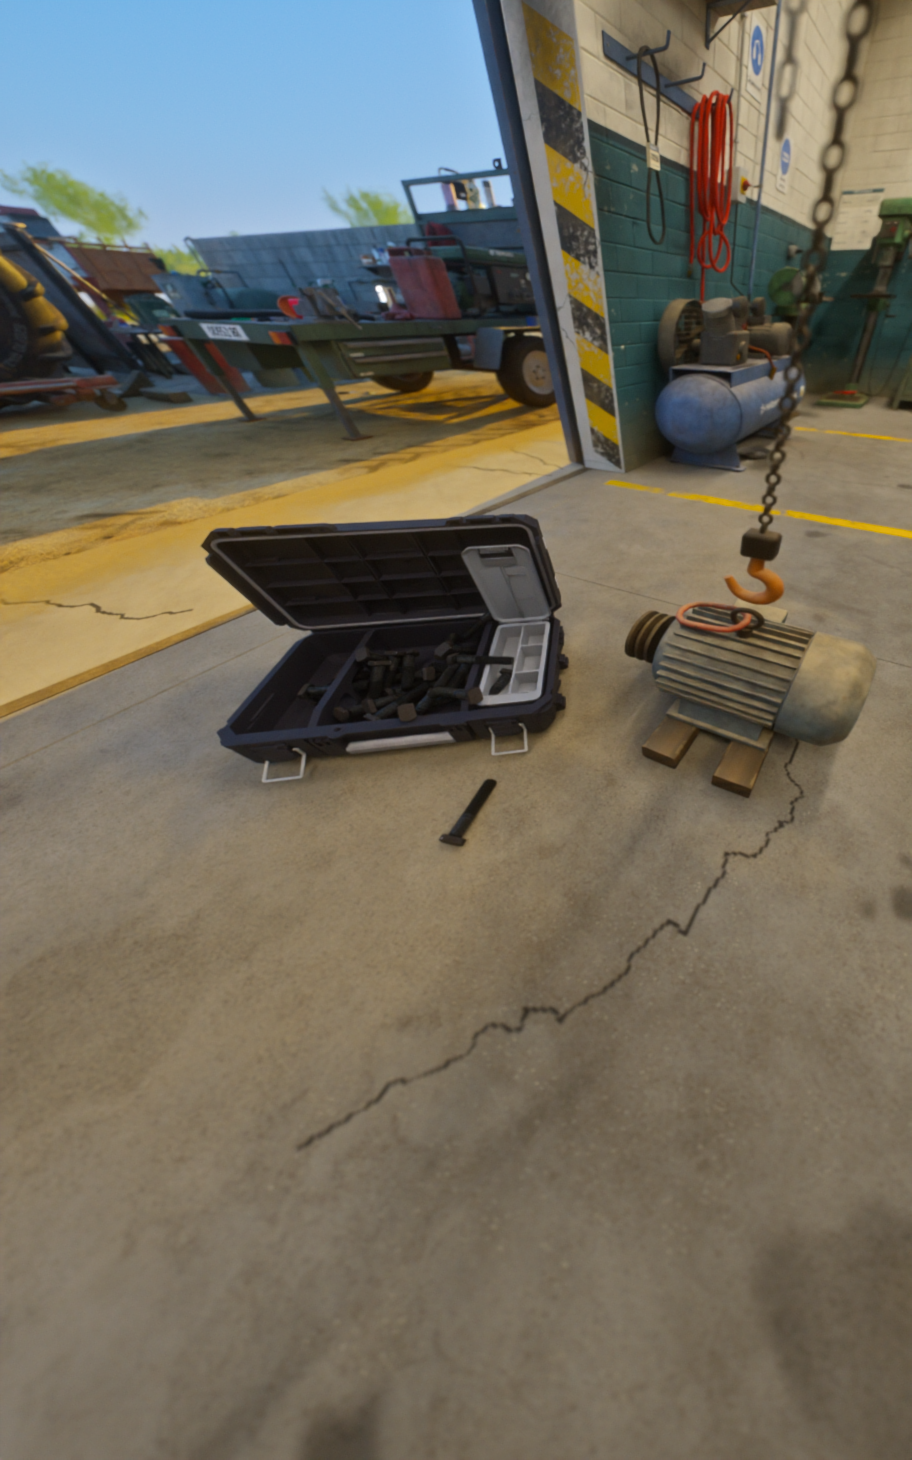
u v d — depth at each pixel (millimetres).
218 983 555
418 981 559
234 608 1225
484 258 3011
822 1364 360
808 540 1621
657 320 1984
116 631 1135
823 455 2544
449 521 823
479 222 3360
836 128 306
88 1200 421
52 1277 387
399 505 1852
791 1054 508
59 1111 466
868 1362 360
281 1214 415
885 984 562
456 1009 537
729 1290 386
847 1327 373
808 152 2638
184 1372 354
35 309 2940
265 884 649
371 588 939
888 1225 414
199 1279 387
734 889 651
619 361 1862
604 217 1507
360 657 902
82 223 36497
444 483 2081
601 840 708
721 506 1884
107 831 711
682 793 777
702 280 2090
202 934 597
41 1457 327
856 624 1196
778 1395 349
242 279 6214
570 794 773
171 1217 413
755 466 2353
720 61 1704
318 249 5923
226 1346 363
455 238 2800
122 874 658
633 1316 376
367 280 5893
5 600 1245
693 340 2048
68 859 675
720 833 719
